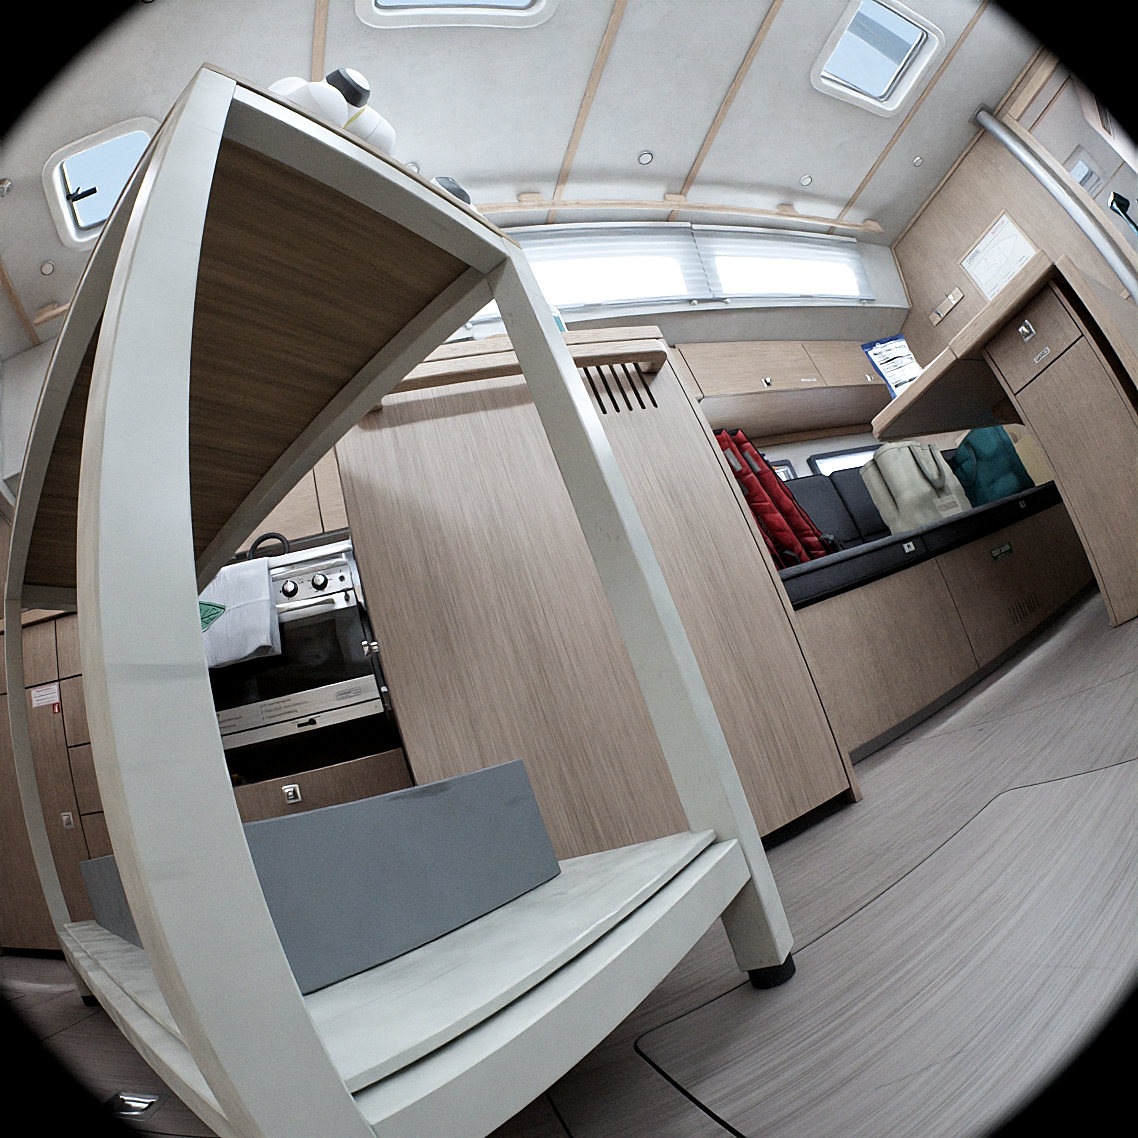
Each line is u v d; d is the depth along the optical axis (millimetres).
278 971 131
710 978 432
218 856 137
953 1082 155
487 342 979
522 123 1526
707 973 446
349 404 708
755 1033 308
